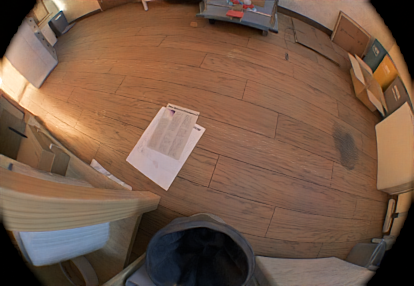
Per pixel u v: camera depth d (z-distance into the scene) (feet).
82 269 0.835
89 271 0.907
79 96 2.399
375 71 1.884
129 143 2.010
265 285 0.807
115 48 2.770
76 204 0.495
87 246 0.831
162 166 1.891
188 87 2.231
